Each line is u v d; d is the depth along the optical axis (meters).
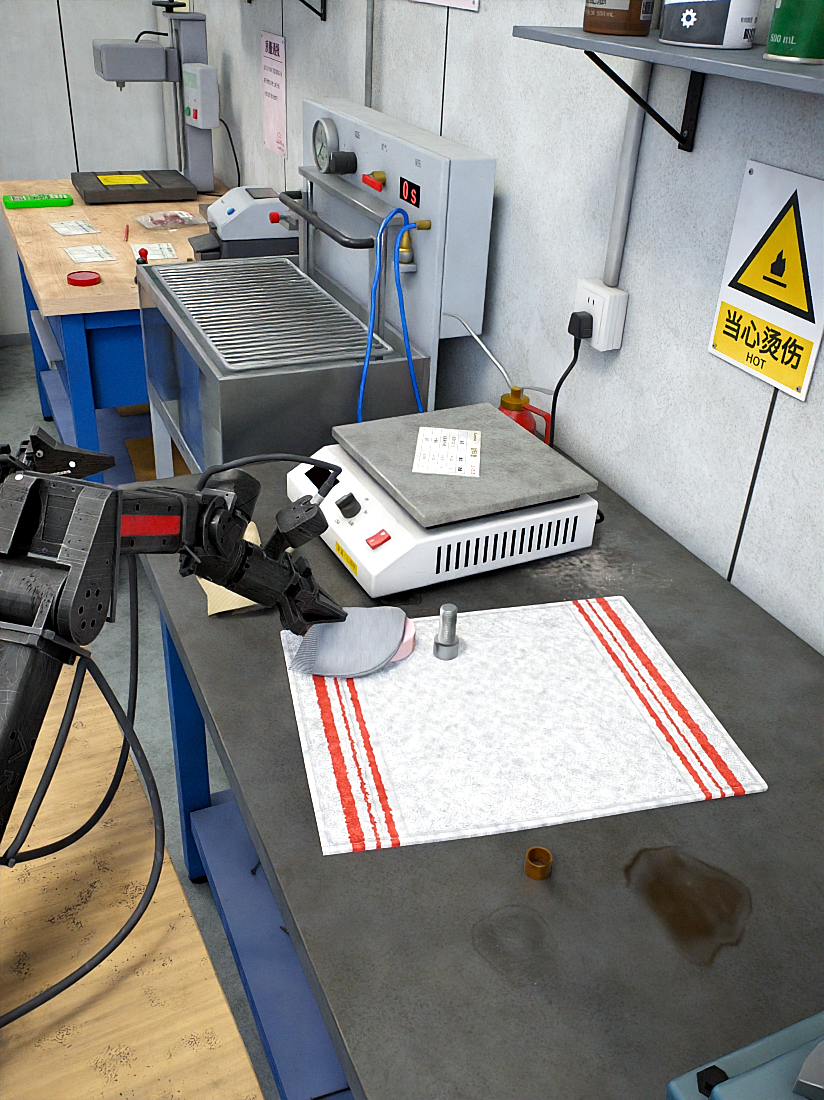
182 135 3.157
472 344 1.943
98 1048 0.739
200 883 1.895
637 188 1.405
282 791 0.985
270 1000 1.480
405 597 1.289
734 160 1.227
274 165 2.875
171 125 3.984
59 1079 0.718
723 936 0.865
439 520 1.252
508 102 1.675
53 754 0.739
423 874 0.906
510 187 1.715
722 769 1.038
